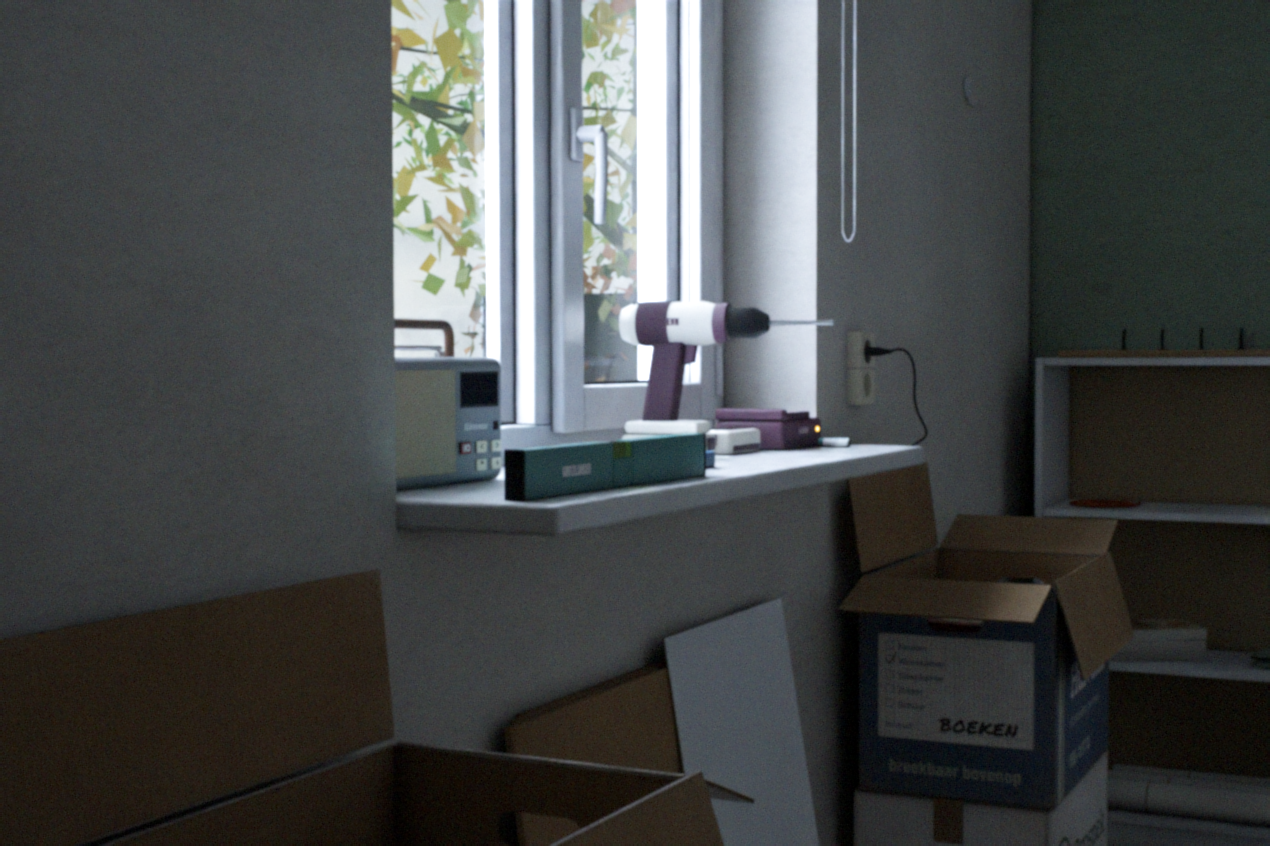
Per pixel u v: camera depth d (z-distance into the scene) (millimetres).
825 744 2849
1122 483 4004
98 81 1334
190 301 1432
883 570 2946
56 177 1296
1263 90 3846
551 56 2308
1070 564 3161
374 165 1667
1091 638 2809
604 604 2120
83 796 1270
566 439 2374
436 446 1854
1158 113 3945
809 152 2774
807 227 2780
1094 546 3167
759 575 2576
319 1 1585
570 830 1943
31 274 1275
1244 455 3885
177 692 1366
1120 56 3977
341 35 1616
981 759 2759
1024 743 2730
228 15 1470
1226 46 3876
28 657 1235
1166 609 3971
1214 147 3895
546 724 1926
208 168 1450
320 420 1595
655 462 1920
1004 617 2611
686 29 2715
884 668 2822
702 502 1935
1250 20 3852
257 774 1441
